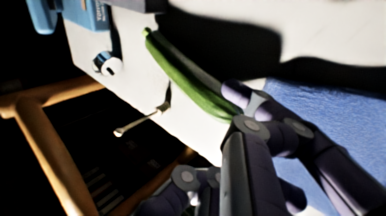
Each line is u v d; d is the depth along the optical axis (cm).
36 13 28.5
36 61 191.6
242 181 6.5
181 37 27.2
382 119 14.3
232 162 7.6
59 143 61.9
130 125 29.5
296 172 20.6
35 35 182.1
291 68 19.1
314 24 16.6
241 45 21.7
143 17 31.0
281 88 18.4
